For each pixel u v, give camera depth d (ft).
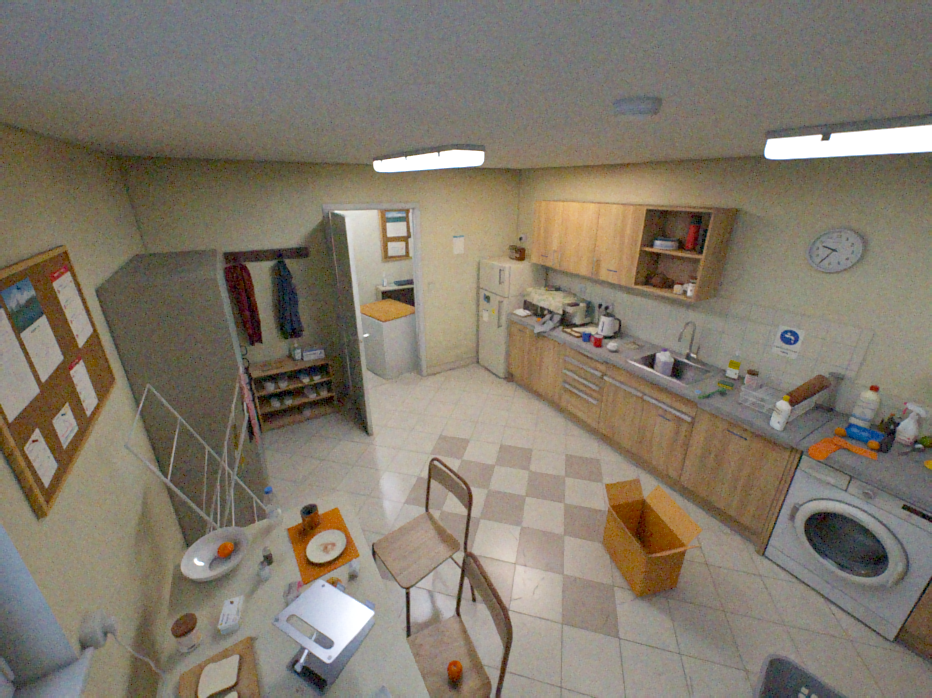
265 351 12.685
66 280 5.132
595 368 11.506
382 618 4.855
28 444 3.601
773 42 1.809
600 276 11.771
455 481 6.897
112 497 5.201
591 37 1.737
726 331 9.947
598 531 8.990
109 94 2.935
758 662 6.572
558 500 9.863
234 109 3.460
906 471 6.598
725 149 7.153
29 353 3.936
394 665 4.387
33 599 3.419
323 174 11.937
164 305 6.701
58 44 1.890
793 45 1.850
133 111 3.618
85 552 4.267
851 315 7.879
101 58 2.089
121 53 2.003
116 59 2.102
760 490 8.182
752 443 8.137
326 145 6.569
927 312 7.015
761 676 5.689
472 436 12.353
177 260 8.565
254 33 1.713
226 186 10.793
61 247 5.165
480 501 9.820
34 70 2.337
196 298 6.907
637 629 7.028
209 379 7.424
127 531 5.441
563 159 9.860
